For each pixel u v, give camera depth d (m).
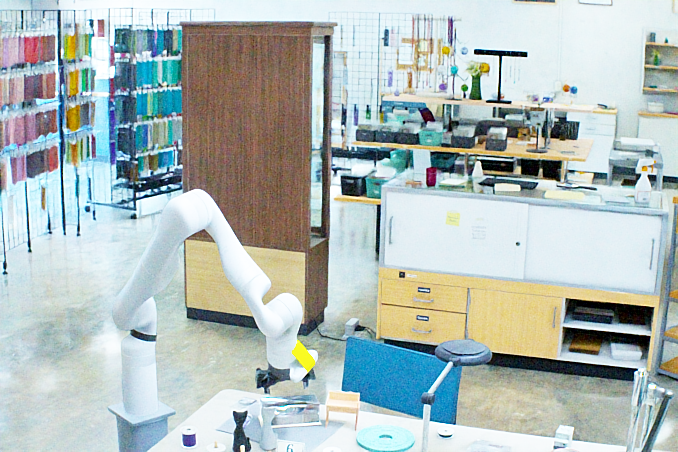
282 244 5.043
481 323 4.612
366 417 2.359
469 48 11.504
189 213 1.961
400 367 2.650
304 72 4.789
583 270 4.391
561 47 11.081
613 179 10.731
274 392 4.314
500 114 11.470
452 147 6.702
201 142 5.092
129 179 8.044
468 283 4.594
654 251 4.243
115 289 5.917
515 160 8.064
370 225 7.969
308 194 4.925
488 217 4.493
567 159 6.386
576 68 11.069
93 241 7.203
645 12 10.606
